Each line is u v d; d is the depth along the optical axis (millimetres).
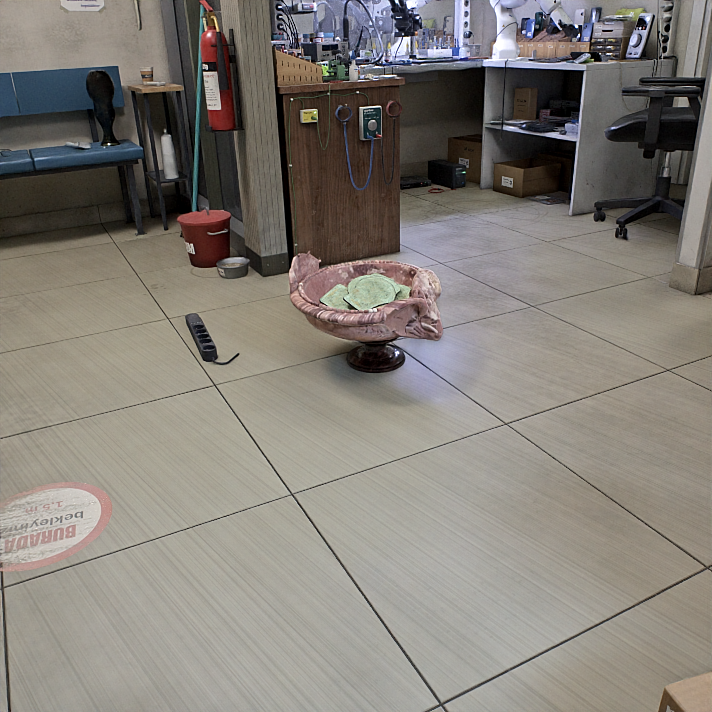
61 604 1239
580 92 4150
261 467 1614
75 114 3580
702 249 2443
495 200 3988
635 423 1730
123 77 3618
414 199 4085
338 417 1810
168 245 3372
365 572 1288
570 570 1272
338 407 1858
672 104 3340
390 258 3048
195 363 2141
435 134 4612
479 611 1191
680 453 1602
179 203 3937
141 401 1928
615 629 1144
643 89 2838
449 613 1190
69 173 3675
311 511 1458
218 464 1632
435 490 1509
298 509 1467
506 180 4087
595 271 2793
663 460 1579
